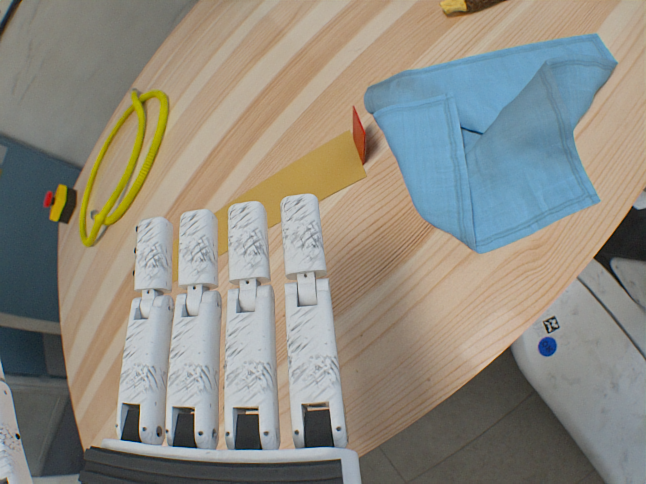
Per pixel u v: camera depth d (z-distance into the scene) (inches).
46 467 100.41
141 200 16.50
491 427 27.04
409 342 7.37
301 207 4.45
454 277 7.21
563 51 6.67
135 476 2.33
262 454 2.66
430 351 7.06
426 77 8.72
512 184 6.74
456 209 7.00
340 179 9.54
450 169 7.36
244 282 4.26
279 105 12.01
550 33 6.99
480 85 7.75
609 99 5.85
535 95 6.09
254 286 4.23
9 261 40.50
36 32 27.74
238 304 4.11
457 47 8.56
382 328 7.81
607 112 5.85
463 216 6.88
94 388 15.61
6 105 31.10
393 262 8.10
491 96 7.53
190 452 2.66
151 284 4.20
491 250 6.84
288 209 4.45
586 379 13.44
